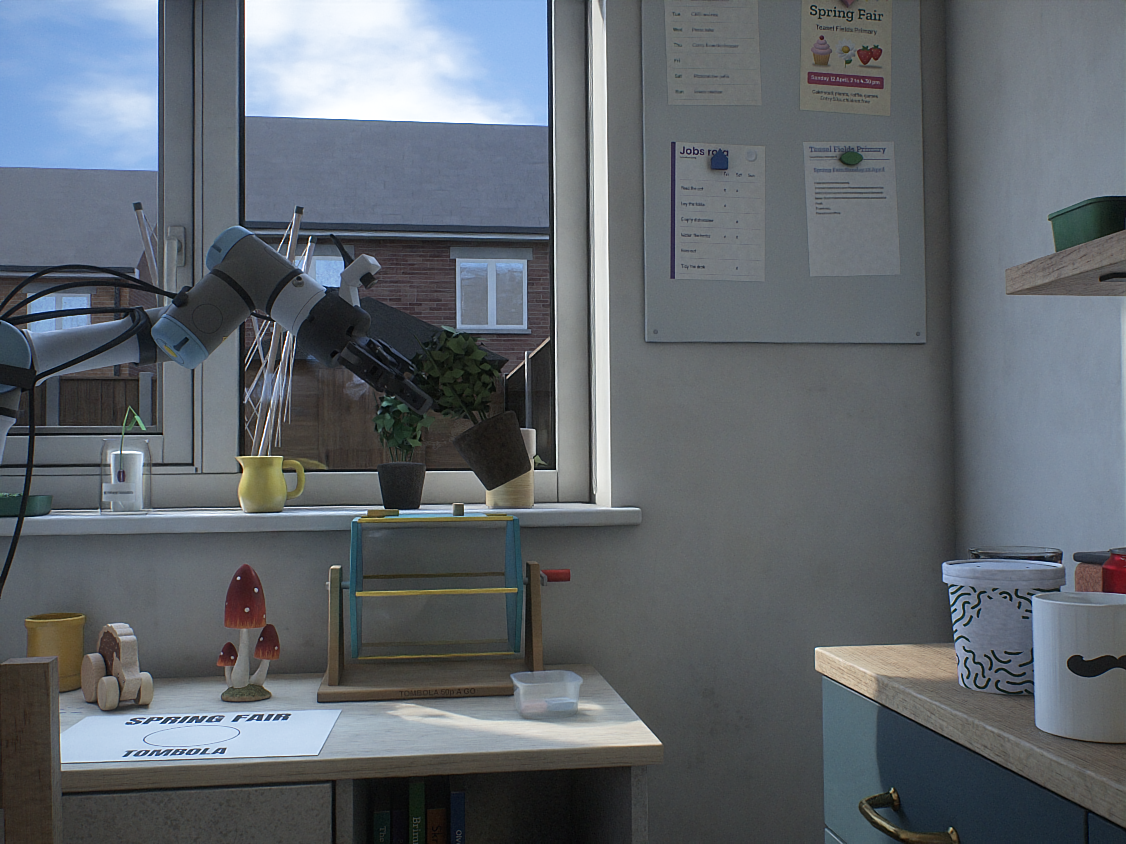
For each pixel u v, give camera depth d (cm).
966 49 171.0
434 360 119.8
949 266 176.4
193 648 158.7
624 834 121.6
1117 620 77.0
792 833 169.9
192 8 180.4
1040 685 80.7
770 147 172.1
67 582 156.7
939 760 91.1
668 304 169.1
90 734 122.8
